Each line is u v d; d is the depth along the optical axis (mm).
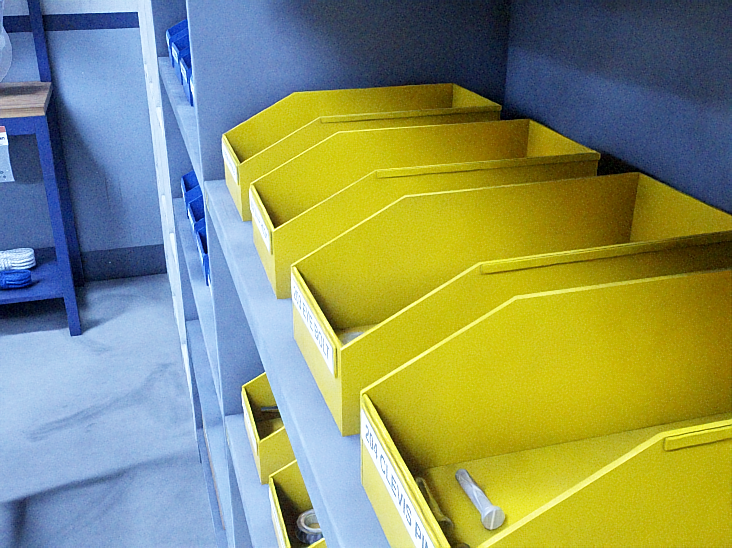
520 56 1000
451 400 452
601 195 647
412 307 479
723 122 671
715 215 572
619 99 809
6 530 2075
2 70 2786
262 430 1087
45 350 2936
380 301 625
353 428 501
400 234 607
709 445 331
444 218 613
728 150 670
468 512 431
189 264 1617
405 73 1004
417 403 446
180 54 1523
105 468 2307
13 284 2969
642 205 651
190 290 2106
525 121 821
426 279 629
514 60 1016
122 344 2975
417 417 450
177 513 2132
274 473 908
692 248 525
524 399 466
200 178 1034
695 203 590
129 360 2868
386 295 624
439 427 457
